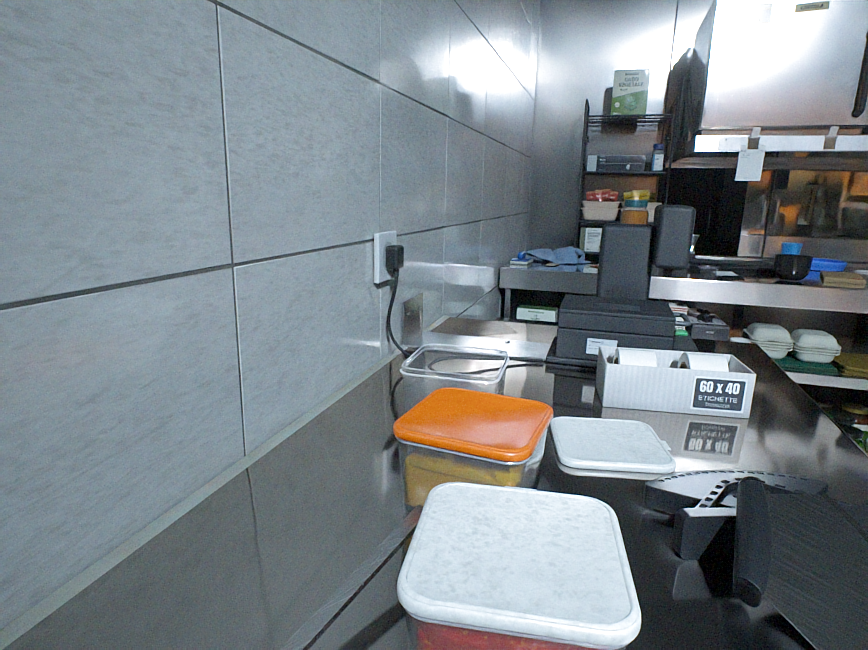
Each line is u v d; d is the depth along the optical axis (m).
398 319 1.078
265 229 0.631
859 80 1.693
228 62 0.547
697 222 3.423
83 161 0.407
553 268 2.033
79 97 0.400
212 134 0.535
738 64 1.775
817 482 0.550
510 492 0.404
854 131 1.751
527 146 2.465
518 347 1.101
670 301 1.933
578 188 2.314
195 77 0.507
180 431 0.529
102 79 0.416
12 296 0.367
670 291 1.872
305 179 0.704
